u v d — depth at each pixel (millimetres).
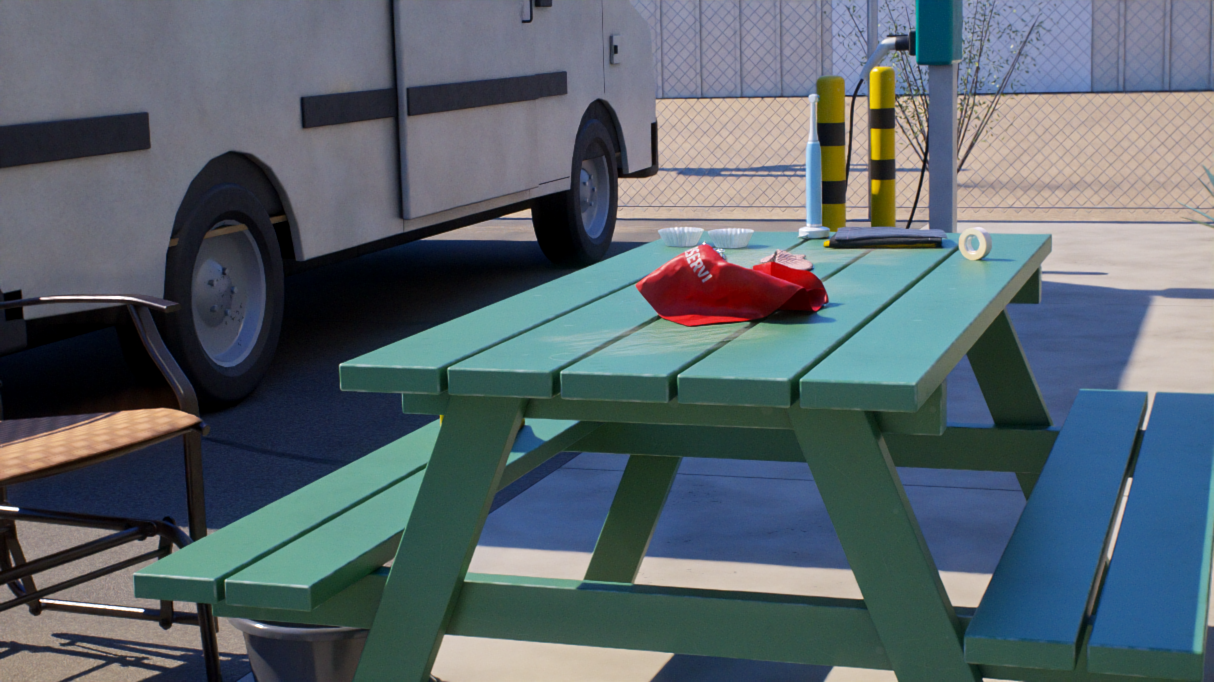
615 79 9167
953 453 3464
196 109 5555
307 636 2879
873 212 8571
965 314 2636
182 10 5468
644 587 2528
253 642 2962
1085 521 2658
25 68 4779
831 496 2362
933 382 2269
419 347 2493
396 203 6866
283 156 6059
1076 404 3446
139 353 5594
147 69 5304
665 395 2258
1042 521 2665
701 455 3618
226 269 5844
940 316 2625
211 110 5634
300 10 6140
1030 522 2661
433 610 2564
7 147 4699
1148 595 2316
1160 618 2228
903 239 3386
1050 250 3535
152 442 3271
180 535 3323
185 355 5581
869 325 2566
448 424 2511
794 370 2255
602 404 2479
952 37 7700
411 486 2972
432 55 7015
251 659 2994
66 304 4971
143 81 5287
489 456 2500
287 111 6076
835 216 7501
